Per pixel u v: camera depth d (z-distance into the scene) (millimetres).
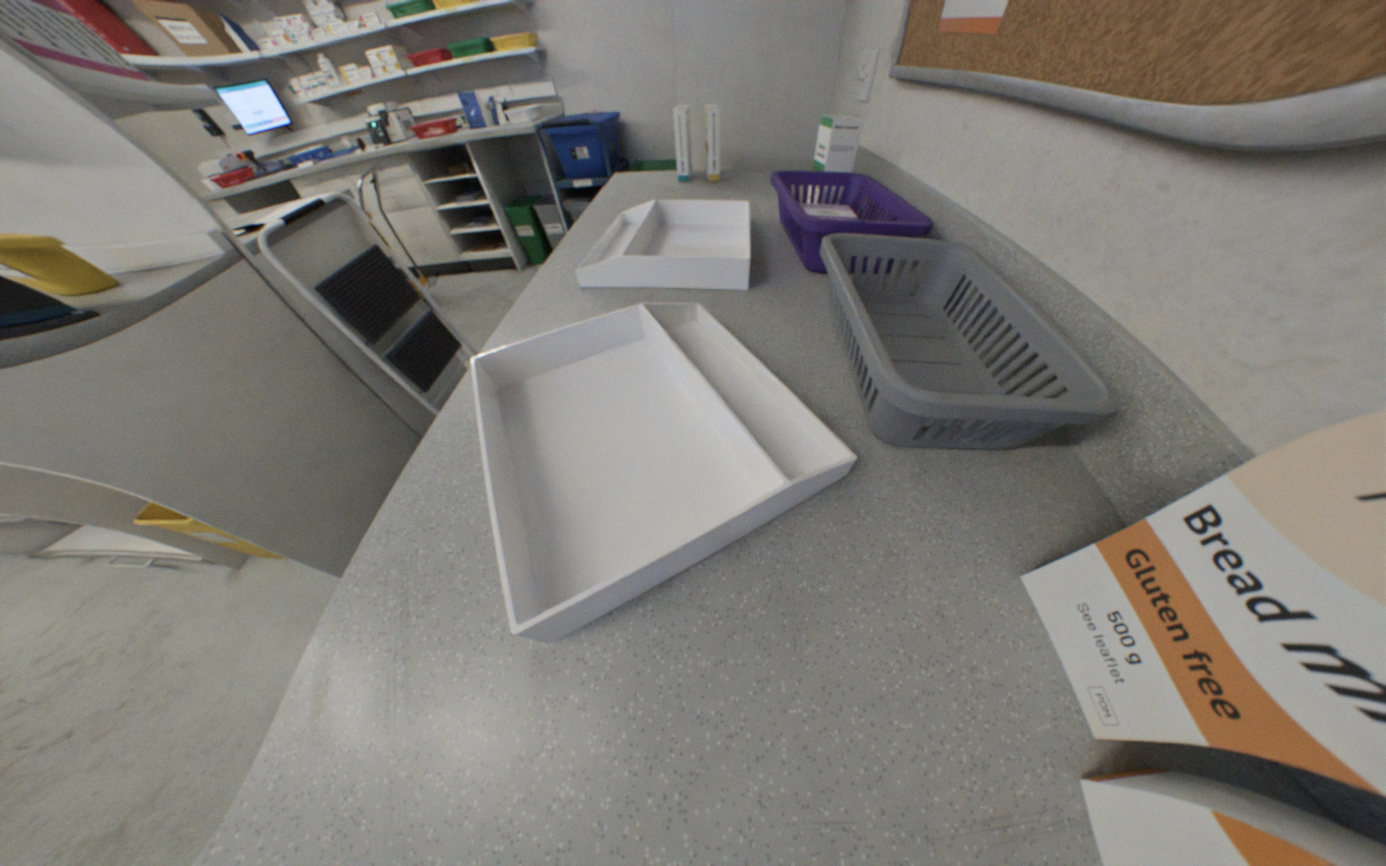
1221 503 95
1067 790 127
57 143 525
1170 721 106
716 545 199
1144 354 197
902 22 422
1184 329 178
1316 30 118
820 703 159
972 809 128
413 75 1826
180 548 878
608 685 165
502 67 1888
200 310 644
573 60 1897
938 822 127
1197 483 164
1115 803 110
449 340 1436
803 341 345
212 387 682
